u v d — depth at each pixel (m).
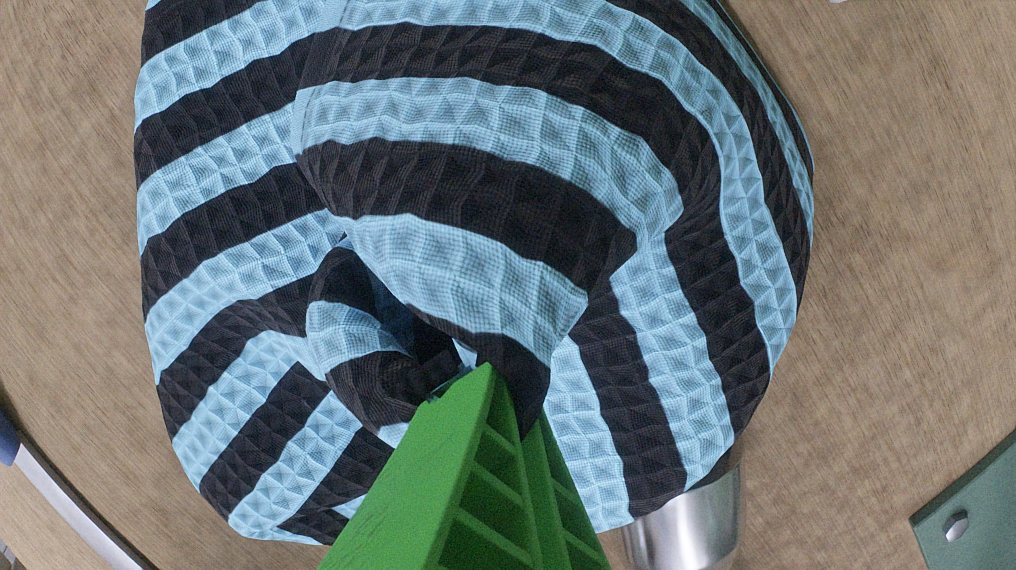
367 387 0.123
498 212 0.115
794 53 0.196
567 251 0.114
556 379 0.184
